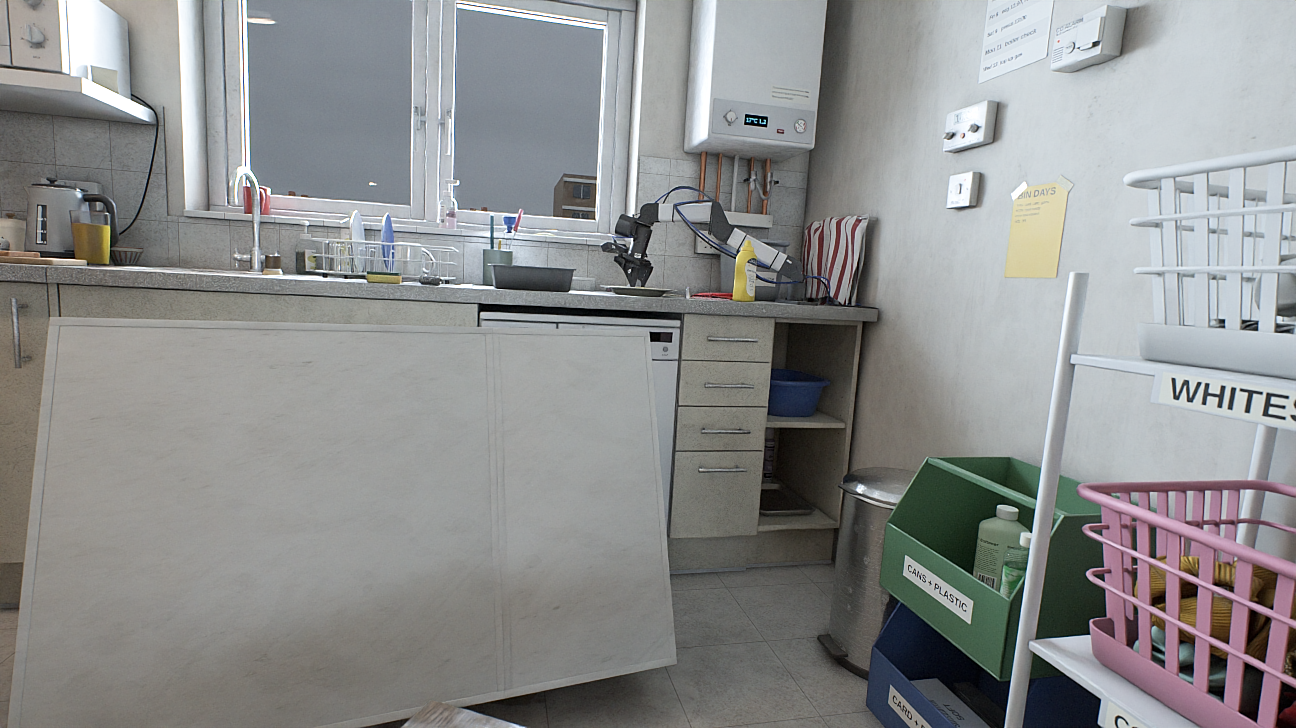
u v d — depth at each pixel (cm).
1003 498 148.4
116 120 198.2
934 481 143.4
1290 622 64.3
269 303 166.2
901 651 148.0
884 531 153.0
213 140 221.1
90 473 108.5
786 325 258.5
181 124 203.9
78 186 196.6
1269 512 100.4
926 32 184.8
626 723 137.8
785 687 153.5
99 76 177.9
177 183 205.9
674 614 184.4
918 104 187.5
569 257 236.5
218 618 111.0
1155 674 79.1
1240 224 69.9
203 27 216.4
